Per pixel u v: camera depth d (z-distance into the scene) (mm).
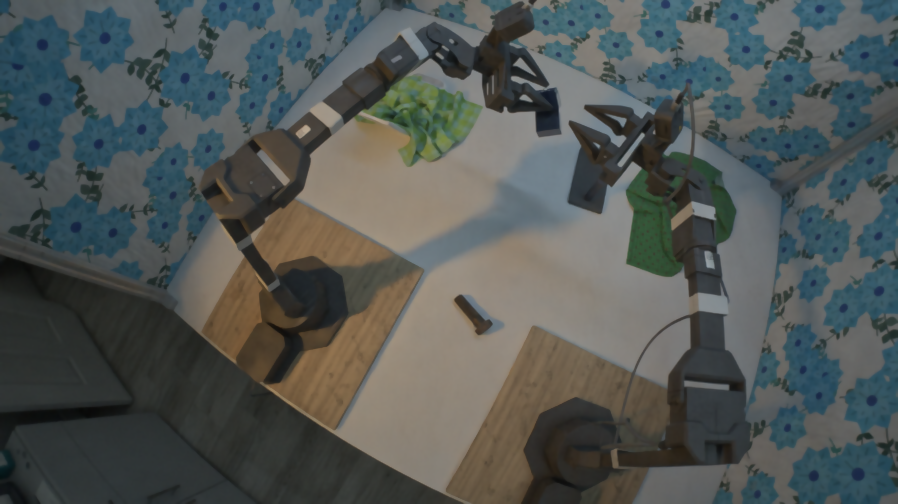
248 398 1410
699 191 440
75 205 466
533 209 858
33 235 402
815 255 670
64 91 371
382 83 434
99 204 516
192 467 1141
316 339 732
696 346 352
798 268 719
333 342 740
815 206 721
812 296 635
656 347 753
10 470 586
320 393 704
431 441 692
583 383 715
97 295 1530
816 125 661
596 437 605
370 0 1005
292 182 392
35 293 1458
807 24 499
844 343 494
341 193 868
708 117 877
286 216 830
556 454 602
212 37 594
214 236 830
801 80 604
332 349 735
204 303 774
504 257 820
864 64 473
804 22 501
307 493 1284
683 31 708
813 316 609
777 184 874
